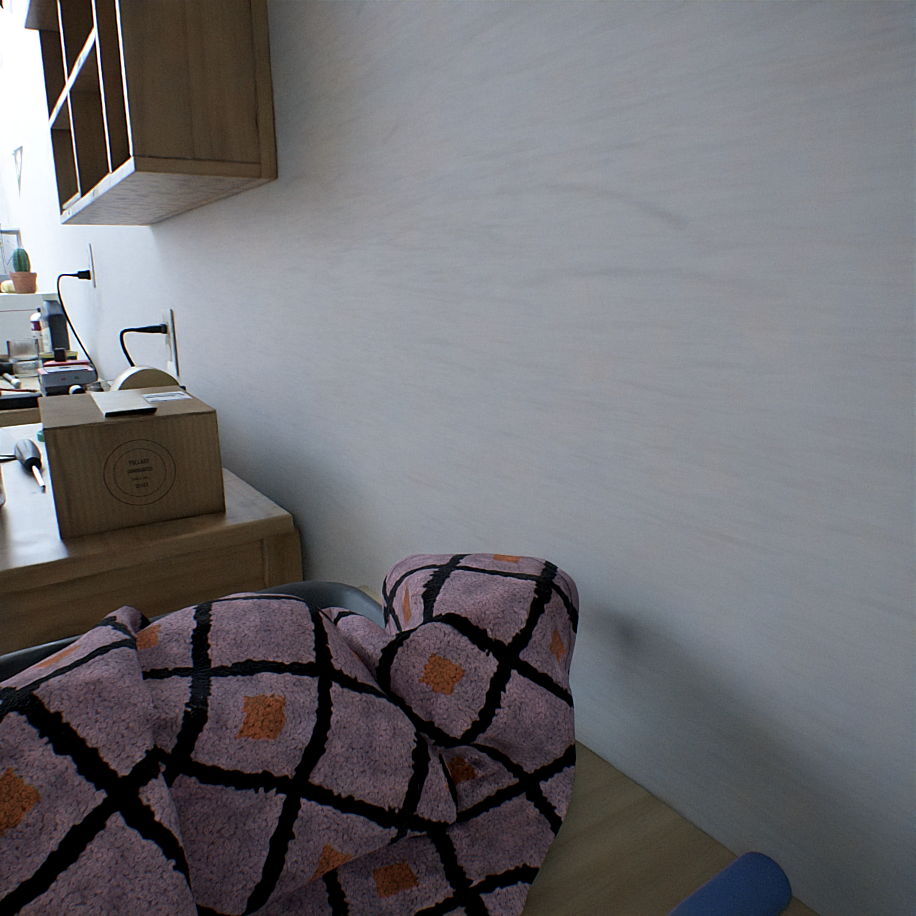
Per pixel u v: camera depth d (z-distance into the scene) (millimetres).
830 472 292
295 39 650
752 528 327
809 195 282
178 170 675
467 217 473
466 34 445
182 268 1100
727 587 344
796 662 318
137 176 684
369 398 631
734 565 339
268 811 283
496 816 340
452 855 320
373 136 559
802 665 316
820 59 270
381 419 618
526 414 452
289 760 289
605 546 410
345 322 649
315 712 295
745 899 271
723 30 301
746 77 296
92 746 242
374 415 628
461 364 504
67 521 683
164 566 706
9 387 1809
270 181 749
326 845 287
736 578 339
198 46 663
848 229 271
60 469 671
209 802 275
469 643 341
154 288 1284
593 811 352
